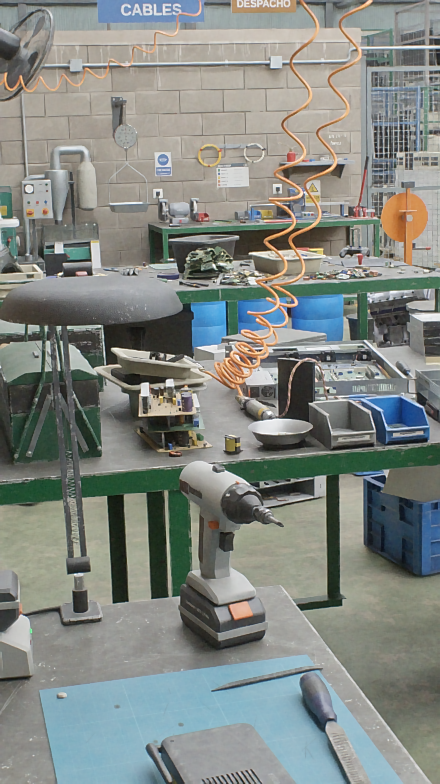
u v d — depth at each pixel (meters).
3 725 1.340
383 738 1.285
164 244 9.952
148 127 10.472
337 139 10.876
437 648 3.617
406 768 1.222
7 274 5.297
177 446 2.705
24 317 1.142
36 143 10.283
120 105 10.084
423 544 4.167
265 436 2.644
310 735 1.292
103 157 10.436
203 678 1.438
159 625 1.606
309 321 8.853
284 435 2.631
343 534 4.688
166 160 10.560
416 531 4.170
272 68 10.613
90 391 2.611
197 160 10.626
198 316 8.631
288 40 10.589
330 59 10.712
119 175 10.498
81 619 1.618
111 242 10.599
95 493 2.528
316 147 10.846
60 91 10.246
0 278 5.294
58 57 10.183
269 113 10.685
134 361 2.941
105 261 10.621
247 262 6.611
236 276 5.651
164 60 10.388
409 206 8.885
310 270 6.022
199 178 10.660
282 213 10.658
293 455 2.611
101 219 10.539
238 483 1.487
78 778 1.219
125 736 1.302
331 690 1.397
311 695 1.334
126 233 10.613
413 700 3.287
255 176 10.771
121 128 9.980
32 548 4.634
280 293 5.590
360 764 1.210
